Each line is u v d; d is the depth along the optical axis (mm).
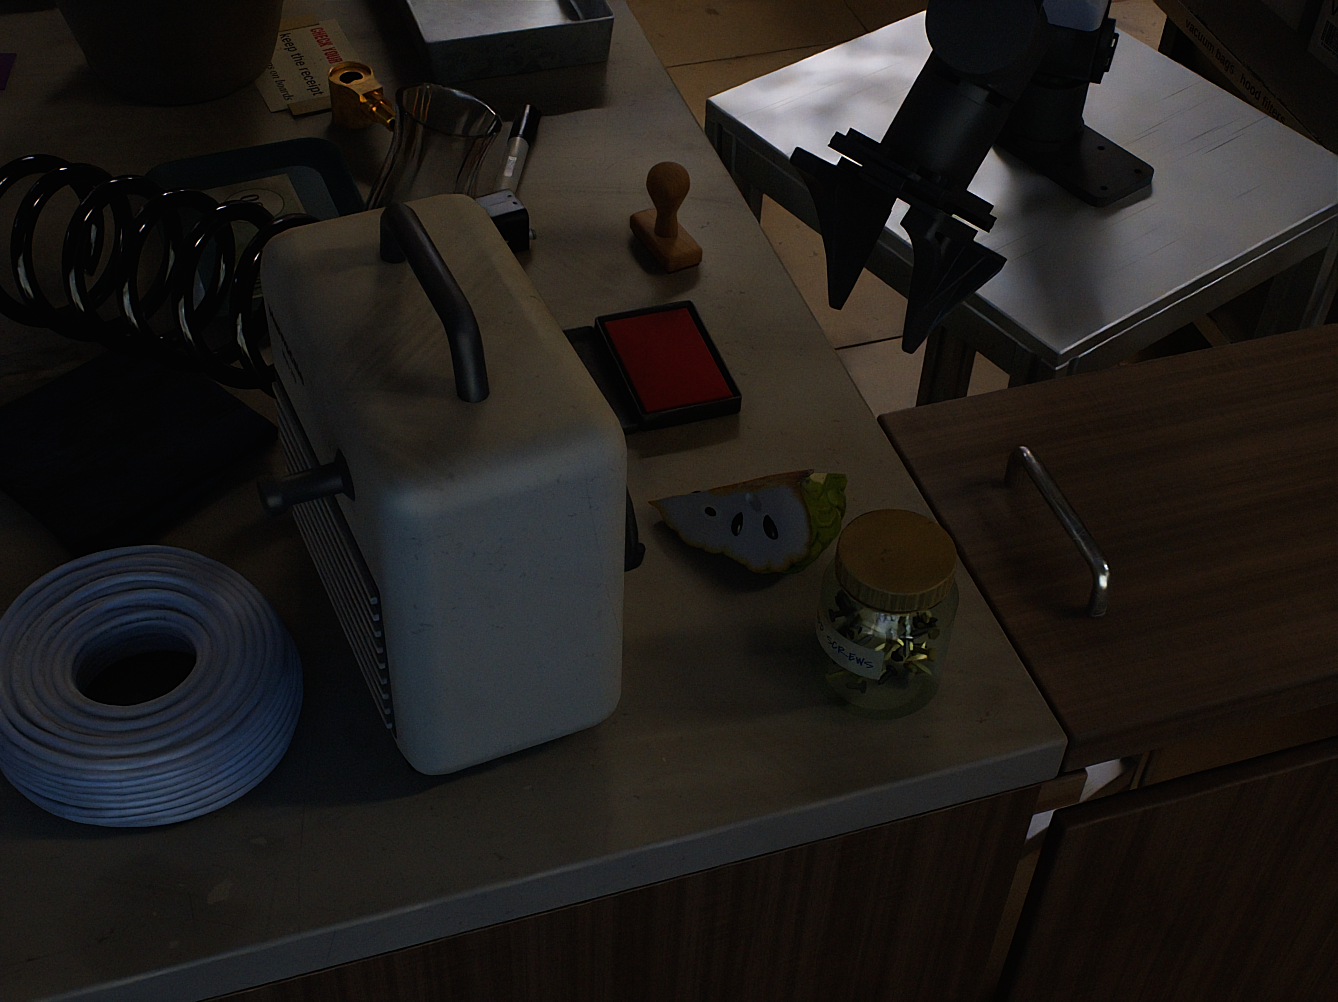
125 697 1074
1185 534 1207
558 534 913
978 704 1096
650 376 1267
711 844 1035
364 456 878
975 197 1065
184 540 1162
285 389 1021
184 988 969
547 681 992
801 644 1123
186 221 1383
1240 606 1164
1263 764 1235
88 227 1172
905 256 1448
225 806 1024
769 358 1307
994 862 1157
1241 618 1157
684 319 1311
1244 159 1538
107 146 1453
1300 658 1136
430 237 984
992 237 1449
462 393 893
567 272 1365
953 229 1032
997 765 1073
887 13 3453
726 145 1576
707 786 1046
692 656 1113
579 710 1023
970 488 1229
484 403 895
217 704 1002
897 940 1191
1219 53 2448
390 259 965
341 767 1045
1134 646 1137
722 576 1159
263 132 1474
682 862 1038
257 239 1104
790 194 1537
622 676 1100
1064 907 1271
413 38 1561
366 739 1060
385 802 1030
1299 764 1237
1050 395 1297
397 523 867
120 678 1084
